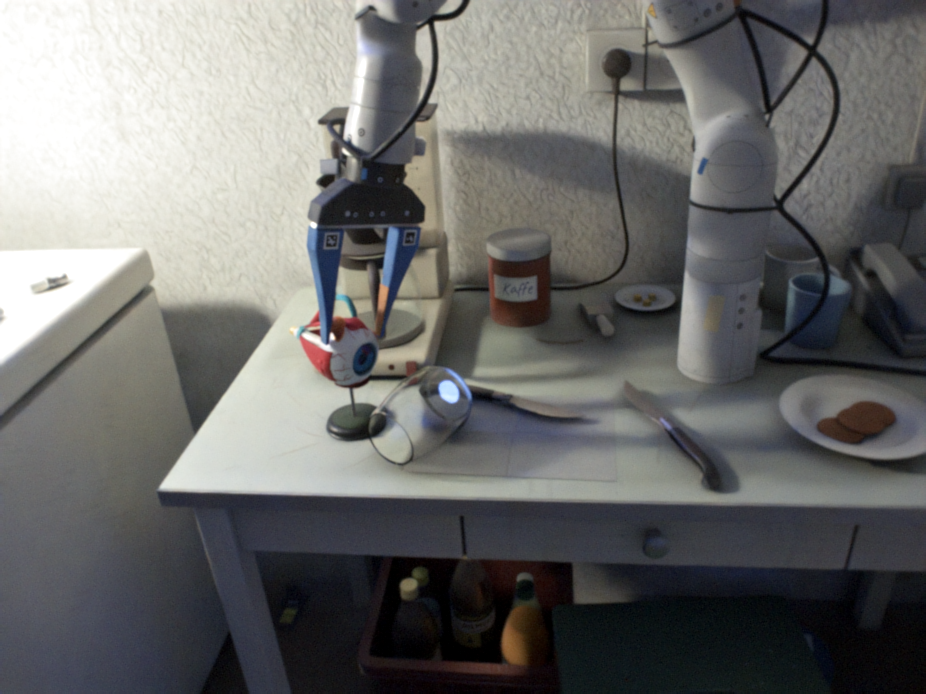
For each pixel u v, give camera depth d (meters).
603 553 0.875
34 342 0.968
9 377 0.919
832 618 1.536
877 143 1.134
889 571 1.426
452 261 1.305
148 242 1.353
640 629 0.987
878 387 0.918
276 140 1.237
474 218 1.264
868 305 1.083
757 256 0.907
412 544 0.904
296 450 0.909
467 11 1.111
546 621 1.491
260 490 0.846
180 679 1.340
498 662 1.493
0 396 0.904
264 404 1.005
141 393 1.221
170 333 1.441
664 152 1.177
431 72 0.737
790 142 1.148
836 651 1.465
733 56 0.852
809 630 1.422
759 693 0.892
